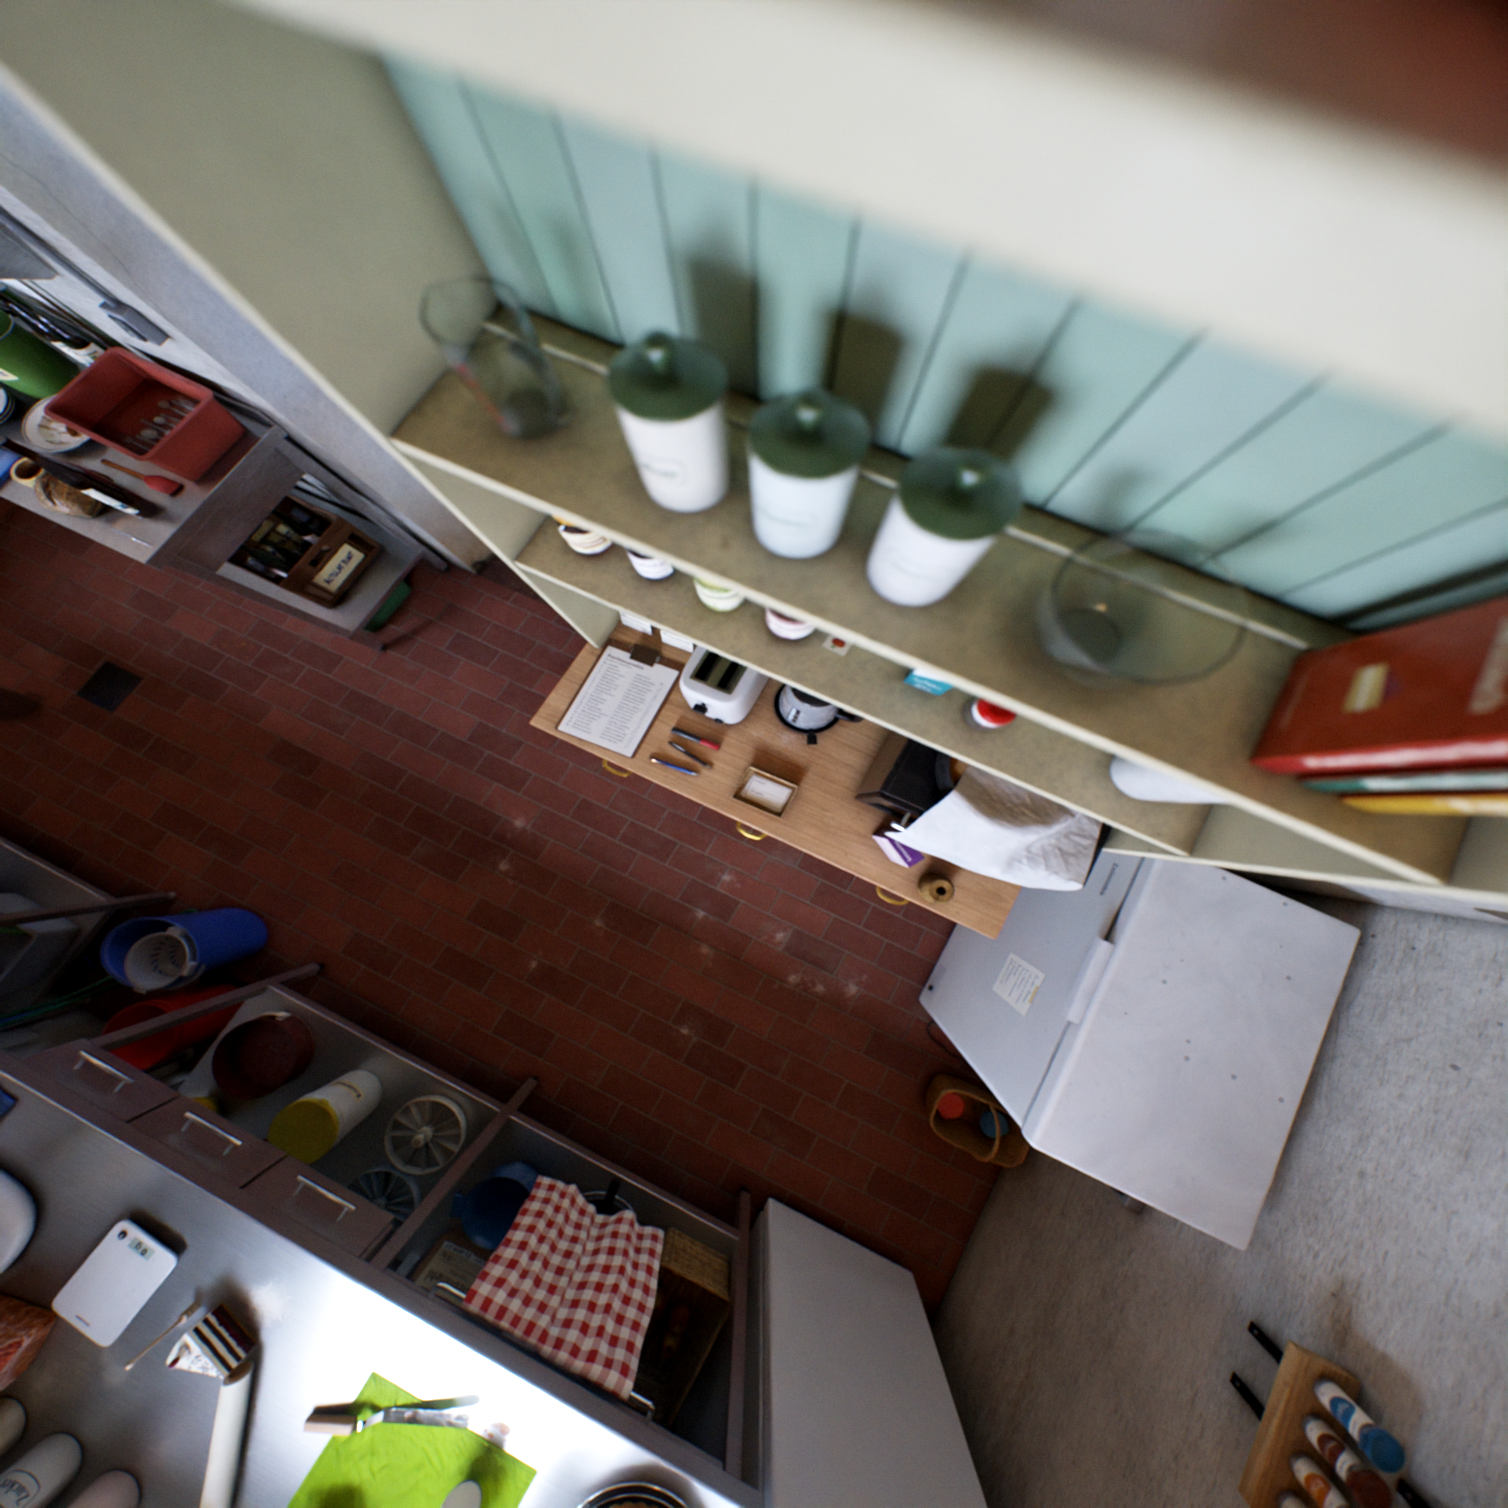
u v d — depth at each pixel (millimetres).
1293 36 101
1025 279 337
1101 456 432
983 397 428
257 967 1913
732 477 523
